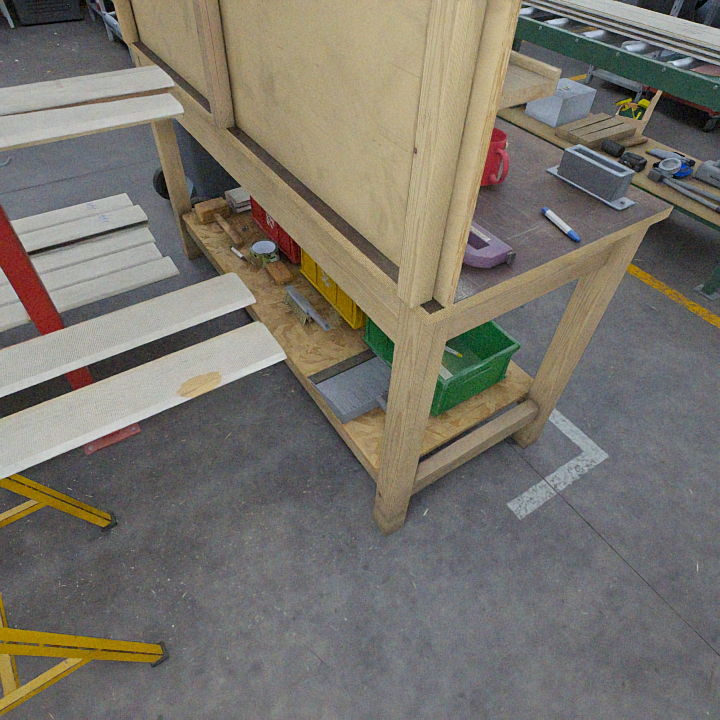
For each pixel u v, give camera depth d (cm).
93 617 131.8
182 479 160.0
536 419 160.1
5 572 138.8
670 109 390.7
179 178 210.6
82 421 80.8
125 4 165.3
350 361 164.1
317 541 147.7
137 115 88.5
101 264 171.9
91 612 132.6
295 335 171.9
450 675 125.6
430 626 133.1
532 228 101.0
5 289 161.4
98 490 156.4
